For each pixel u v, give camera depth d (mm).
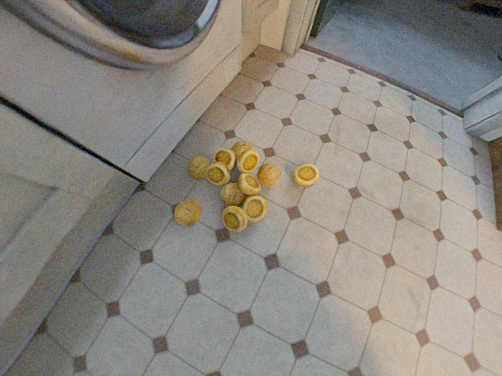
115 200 397
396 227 424
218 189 449
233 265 384
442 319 343
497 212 439
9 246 182
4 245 179
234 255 392
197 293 360
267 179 430
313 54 681
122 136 303
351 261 392
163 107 362
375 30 798
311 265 387
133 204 428
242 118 538
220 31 396
